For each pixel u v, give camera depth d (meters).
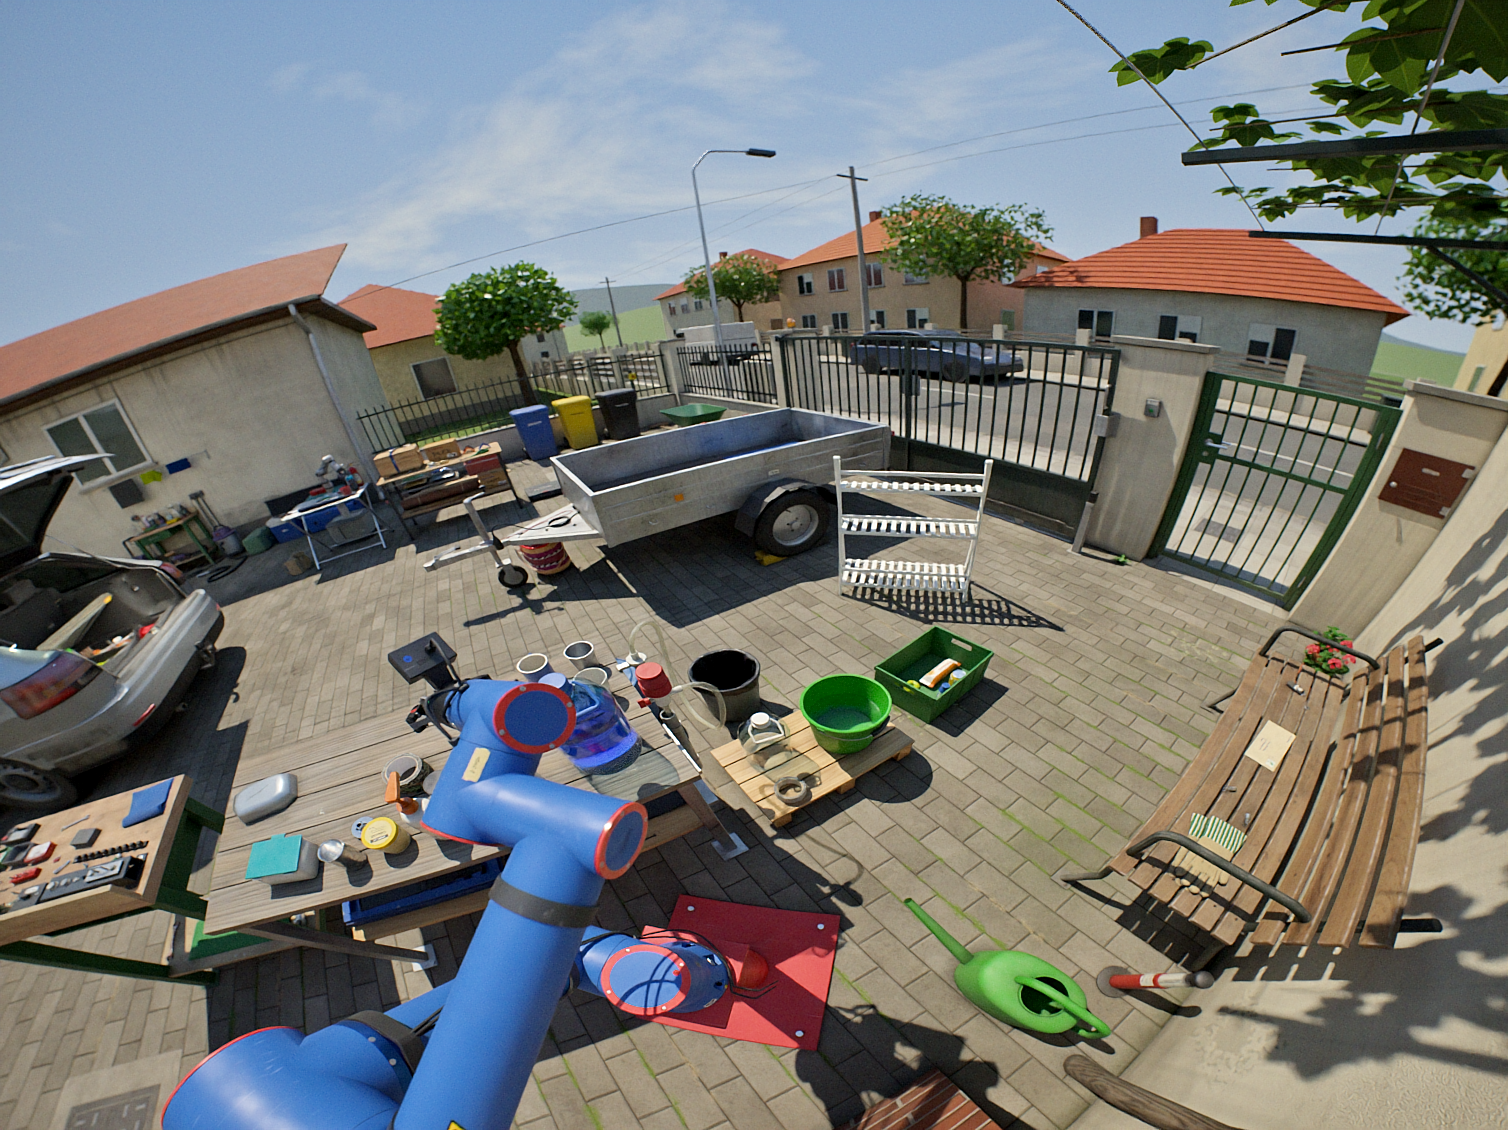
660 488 2.530
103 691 1.154
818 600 2.588
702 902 1.087
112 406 2.859
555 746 0.373
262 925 0.484
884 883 1.108
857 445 3.114
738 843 1.295
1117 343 2.080
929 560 2.863
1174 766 1.273
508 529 3.962
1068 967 0.728
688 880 1.172
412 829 0.715
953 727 1.671
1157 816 0.833
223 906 0.446
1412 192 0.437
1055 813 1.231
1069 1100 0.388
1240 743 0.951
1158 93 0.335
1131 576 2.435
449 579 3.180
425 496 4.062
